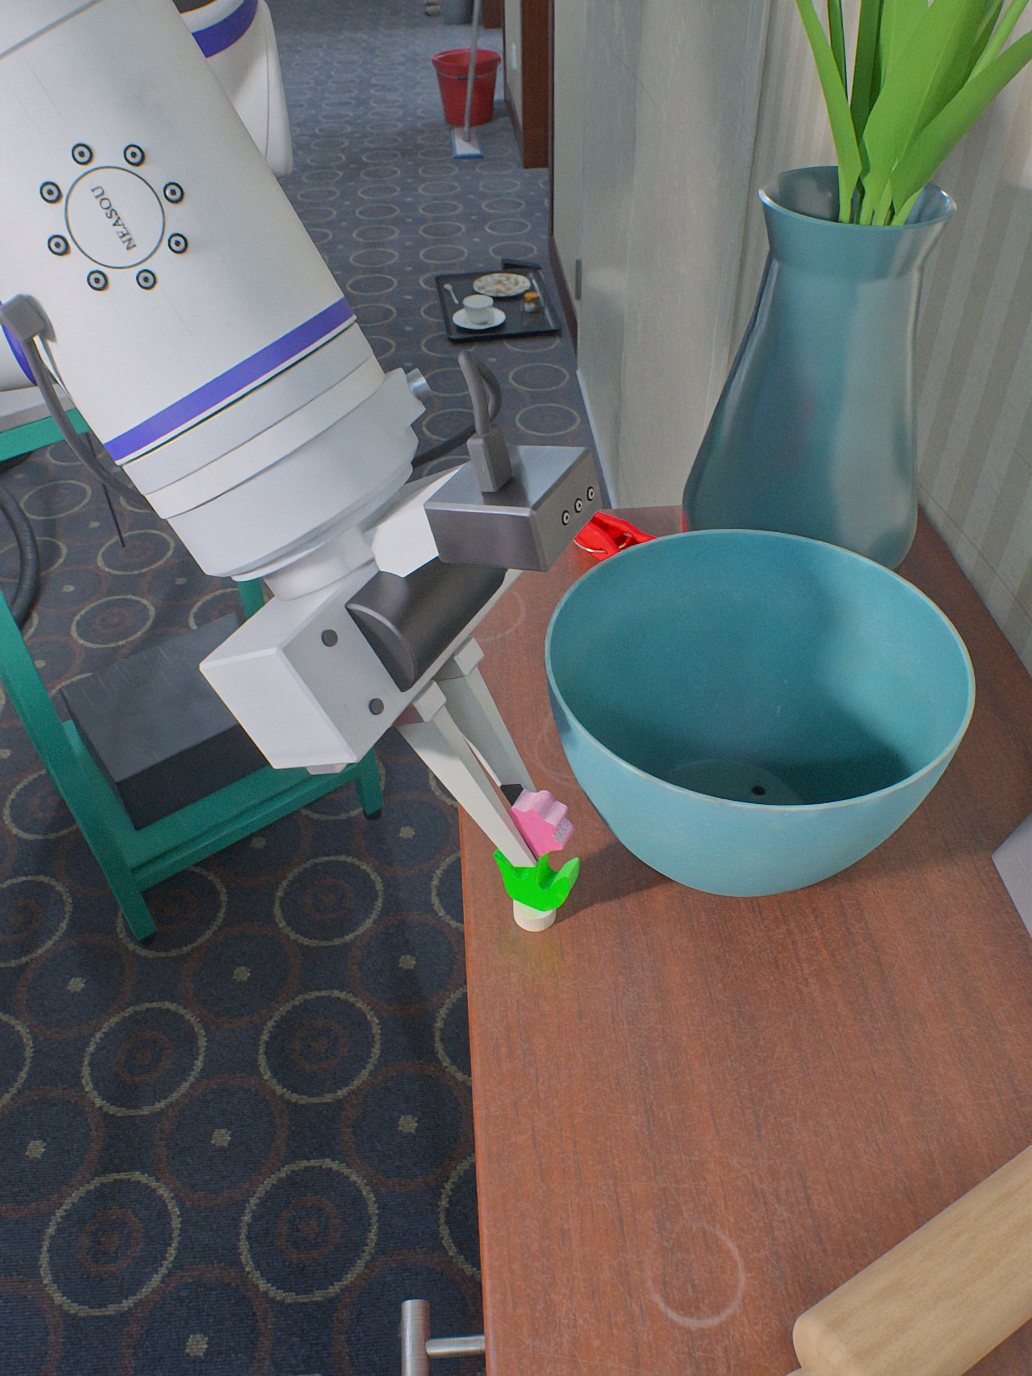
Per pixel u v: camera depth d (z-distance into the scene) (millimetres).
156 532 2136
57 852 1523
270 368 320
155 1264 1101
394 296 3012
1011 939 470
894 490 510
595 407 2380
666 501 1636
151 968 1376
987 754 556
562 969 465
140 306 303
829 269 445
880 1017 443
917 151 393
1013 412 609
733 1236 379
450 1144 1196
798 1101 417
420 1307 425
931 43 357
